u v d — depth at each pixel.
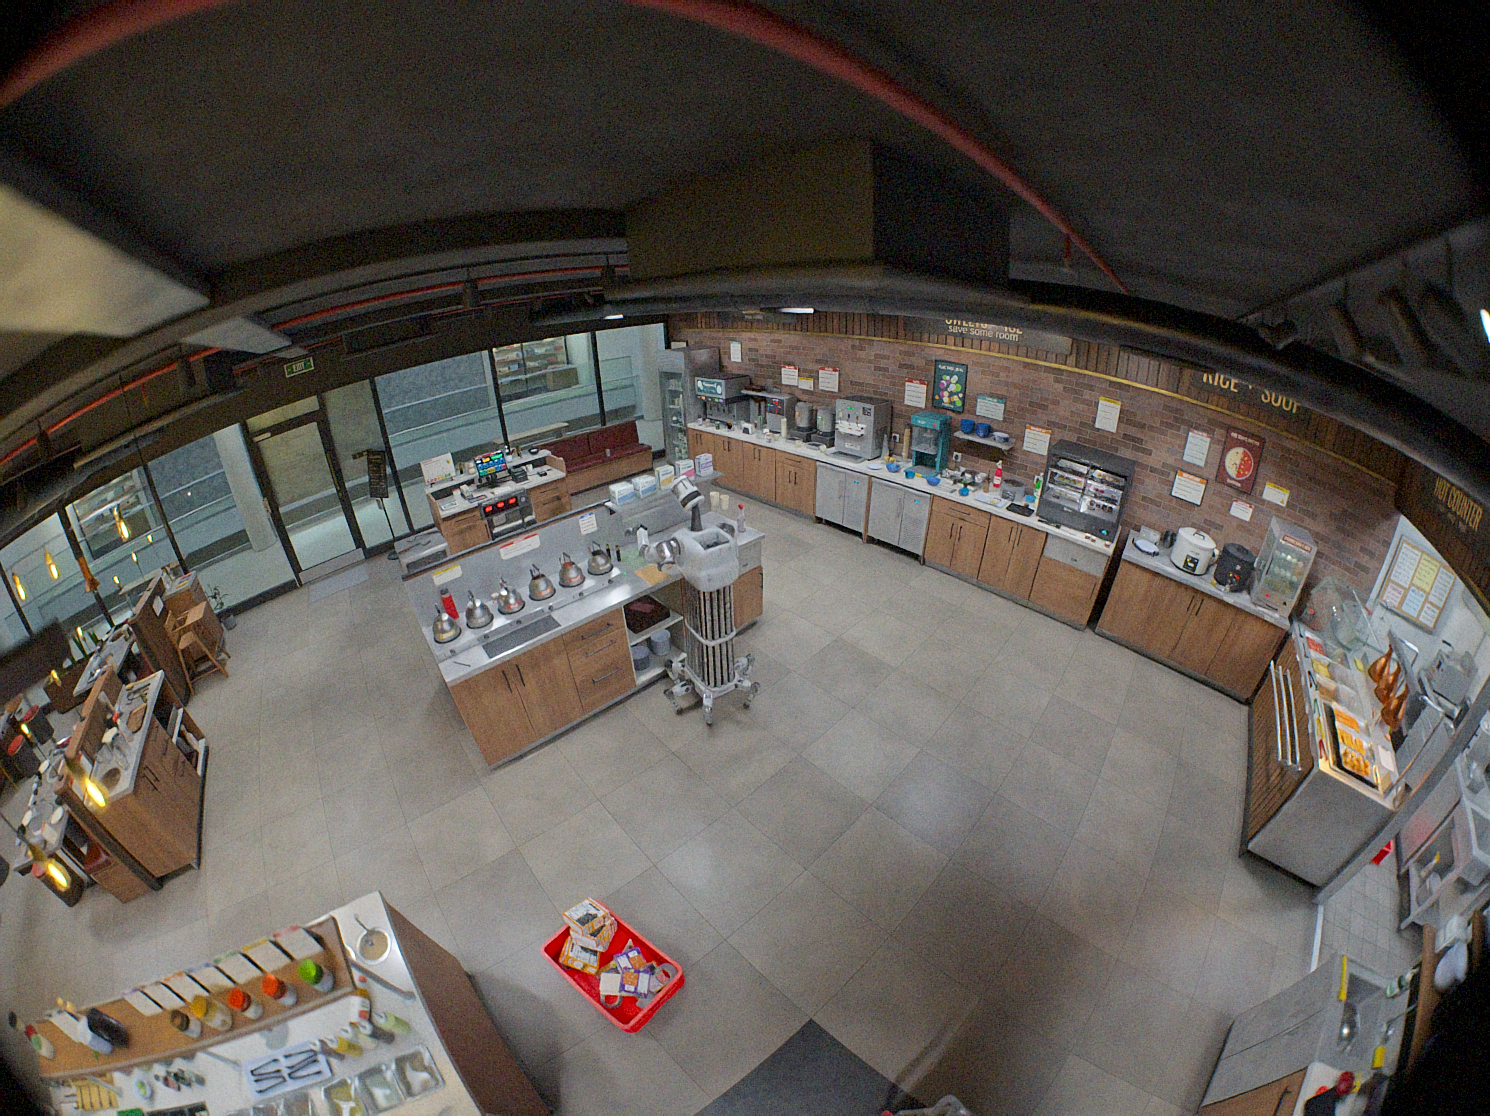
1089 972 1.545
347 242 0.817
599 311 4.799
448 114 0.416
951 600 4.582
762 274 0.881
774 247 0.897
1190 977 1.252
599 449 7.896
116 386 1.121
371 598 5.147
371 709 3.561
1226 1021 0.910
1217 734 2.587
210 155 0.245
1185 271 1.107
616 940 2.091
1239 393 2.535
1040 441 4.279
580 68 0.377
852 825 2.645
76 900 1.104
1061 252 1.498
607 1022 1.701
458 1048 1.068
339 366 4.950
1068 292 1.779
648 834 2.680
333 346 4.247
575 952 1.902
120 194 0.182
